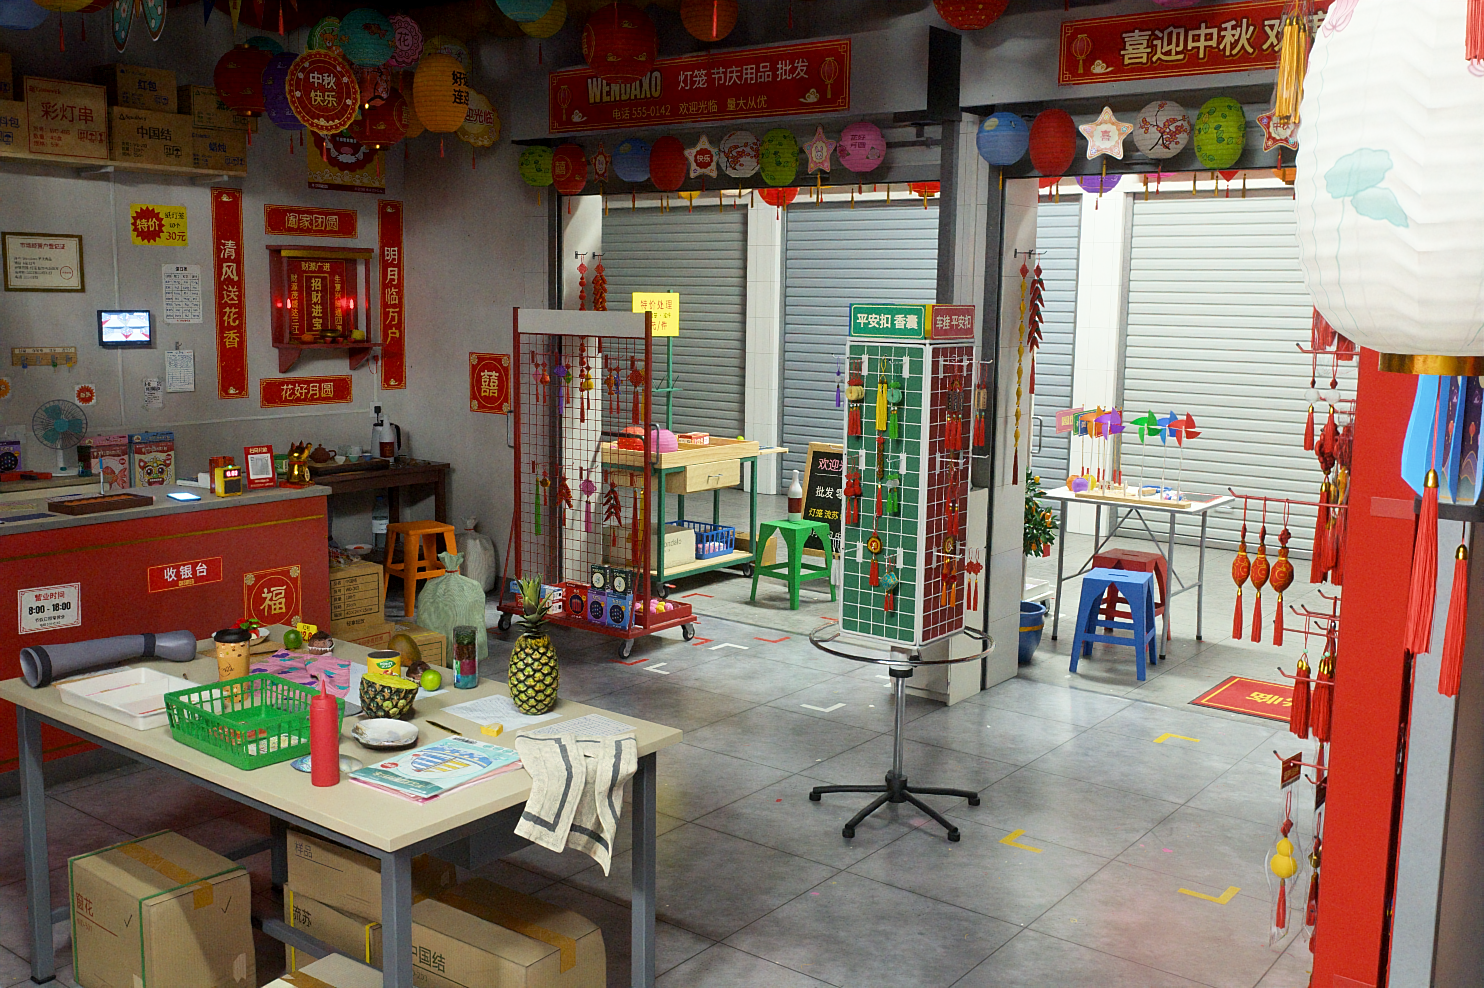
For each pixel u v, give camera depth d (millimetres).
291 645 3663
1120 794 4863
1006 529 6129
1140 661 6310
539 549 7762
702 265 12196
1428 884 2203
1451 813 2224
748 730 5504
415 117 7083
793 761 5150
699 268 12232
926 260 10849
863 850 4338
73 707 3161
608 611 6613
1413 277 1066
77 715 3103
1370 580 2212
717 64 6304
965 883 4107
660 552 7751
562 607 6959
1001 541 6101
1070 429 7231
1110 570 6579
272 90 6117
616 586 6582
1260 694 6098
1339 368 9072
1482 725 2381
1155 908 3960
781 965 3590
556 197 7351
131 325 6832
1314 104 1130
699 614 7454
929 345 4254
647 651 6680
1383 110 1060
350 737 2983
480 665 6385
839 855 4297
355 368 7947
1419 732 2188
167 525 5027
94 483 6538
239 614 5297
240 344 7401
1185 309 9641
